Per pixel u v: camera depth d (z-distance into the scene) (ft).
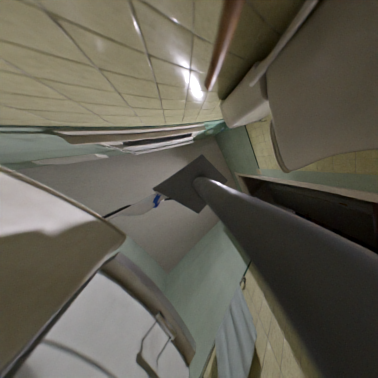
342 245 0.396
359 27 1.026
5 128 1.900
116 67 1.127
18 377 1.008
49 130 2.056
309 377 3.057
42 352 1.081
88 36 0.936
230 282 4.561
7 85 1.255
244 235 0.583
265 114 2.517
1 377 1.034
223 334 3.619
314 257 0.371
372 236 6.258
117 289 1.533
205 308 4.346
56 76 1.182
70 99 1.441
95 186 4.501
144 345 1.616
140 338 1.593
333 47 1.109
